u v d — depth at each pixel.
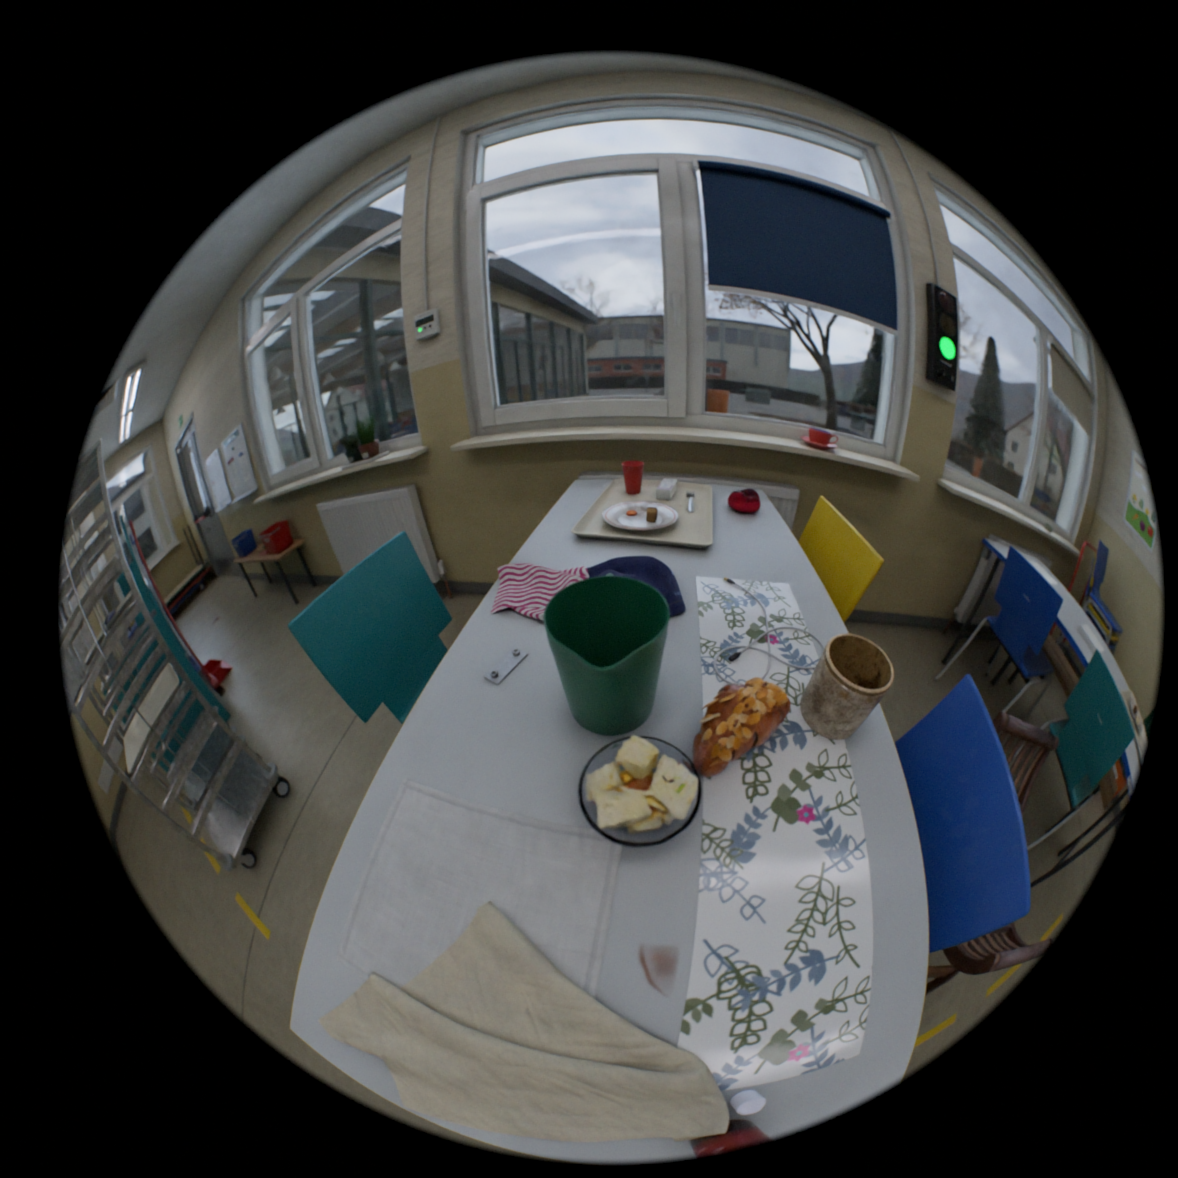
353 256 0.748
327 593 0.543
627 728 0.397
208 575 2.905
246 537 1.871
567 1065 0.090
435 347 1.118
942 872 0.198
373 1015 0.091
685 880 0.261
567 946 0.208
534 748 0.392
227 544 2.349
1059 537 0.784
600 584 0.410
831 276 0.706
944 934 0.122
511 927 0.214
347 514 1.642
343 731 1.168
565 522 0.911
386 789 0.330
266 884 0.502
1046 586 0.497
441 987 0.151
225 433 1.373
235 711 1.132
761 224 0.637
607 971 0.188
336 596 0.563
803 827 0.285
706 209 0.644
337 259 0.728
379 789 0.328
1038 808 0.432
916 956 0.109
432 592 0.820
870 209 0.363
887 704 1.178
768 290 0.836
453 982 0.159
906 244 0.412
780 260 0.731
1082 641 0.334
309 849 0.709
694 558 0.734
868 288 0.676
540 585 0.649
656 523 0.864
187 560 2.417
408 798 0.324
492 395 1.299
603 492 1.034
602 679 0.324
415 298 0.950
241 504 1.852
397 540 0.716
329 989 0.094
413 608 0.760
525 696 0.457
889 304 0.683
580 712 0.387
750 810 0.313
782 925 0.203
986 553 0.934
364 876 0.233
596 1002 0.156
